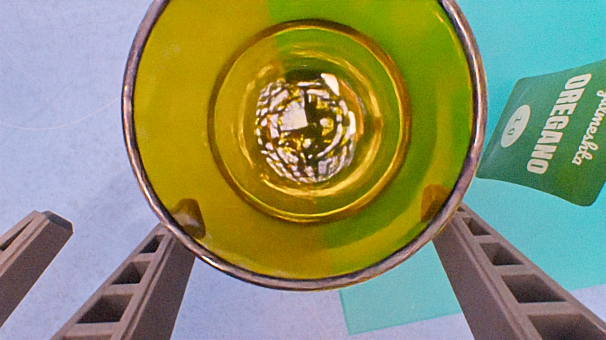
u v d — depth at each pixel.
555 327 0.063
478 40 0.148
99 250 0.169
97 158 0.164
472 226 0.085
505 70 0.149
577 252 0.156
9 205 0.169
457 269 0.082
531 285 0.070
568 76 0.114
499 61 0.149
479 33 0.148
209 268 0.167
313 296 0.166
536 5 0.146
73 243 0.169
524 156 0.119
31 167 0.166
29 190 0.167
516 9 0.146
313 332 0.168
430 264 0.160
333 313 0.167
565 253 0.156
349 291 0.163
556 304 0.062
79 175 0.165
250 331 0.170
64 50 0.159
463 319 0.164
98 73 0.160
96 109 0.162
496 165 0.137
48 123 0.163
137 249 0.083
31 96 0.162
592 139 0.096
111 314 0.075
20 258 0.086
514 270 0.070
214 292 0.168
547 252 0.157
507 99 0.151
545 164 0.108
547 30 0.147
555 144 0.107
